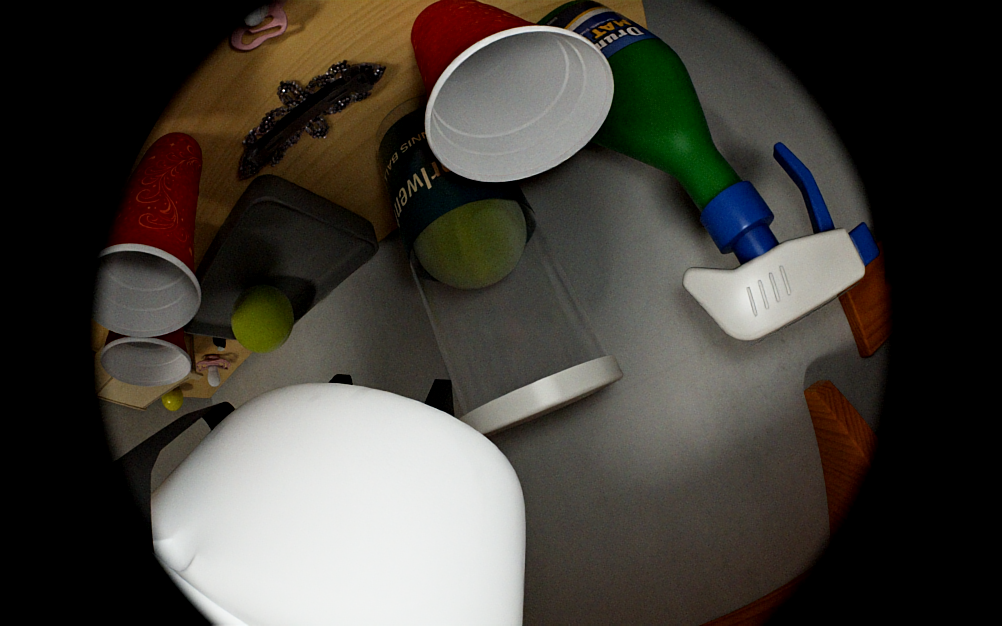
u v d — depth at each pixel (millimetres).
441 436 55
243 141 145
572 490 236
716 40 215
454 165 133
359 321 340
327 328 360
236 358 396
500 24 88
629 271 241
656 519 207
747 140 206
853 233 76
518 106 153
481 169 145
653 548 203
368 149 216
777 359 187
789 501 163
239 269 246
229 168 166
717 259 214
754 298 110
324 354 357
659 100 121
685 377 216
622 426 229
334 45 128
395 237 336
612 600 206
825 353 168
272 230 229
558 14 140
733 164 211
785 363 184
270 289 266
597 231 254
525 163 151
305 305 327
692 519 196
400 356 313
